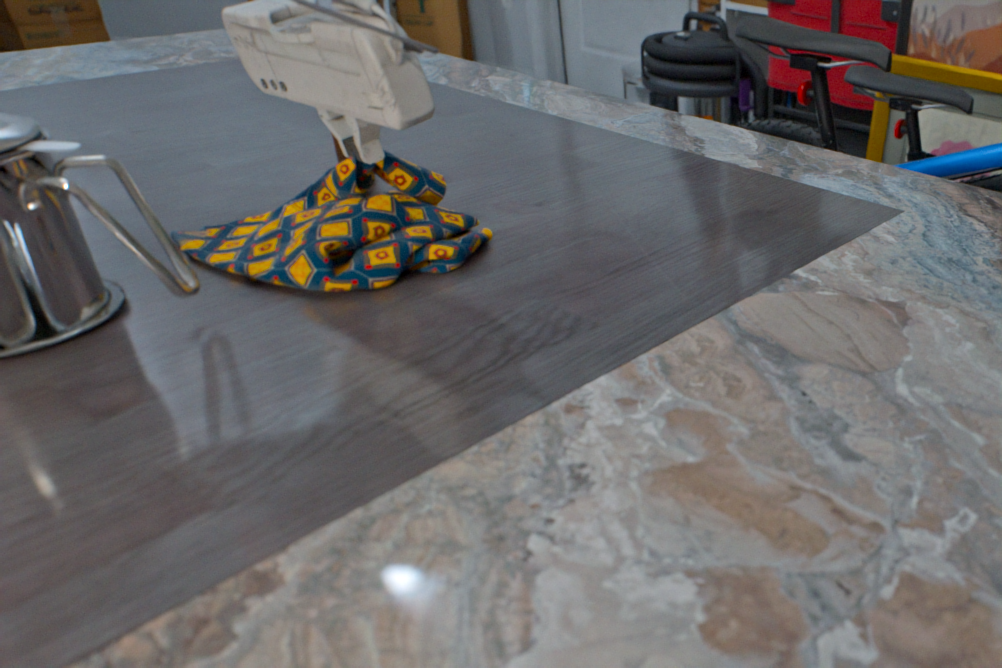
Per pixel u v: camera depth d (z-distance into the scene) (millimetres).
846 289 752
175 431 526
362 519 471
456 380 593
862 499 510
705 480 516
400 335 640
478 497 492
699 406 584
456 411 561
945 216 918
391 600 423
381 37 641
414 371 599
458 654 398
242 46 723
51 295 594
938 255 827
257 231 751
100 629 398
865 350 662
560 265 759
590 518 482
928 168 1395
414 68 663
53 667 379
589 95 1256
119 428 526
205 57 1317
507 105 1184
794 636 418
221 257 713
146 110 1071
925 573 460
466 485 500
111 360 589
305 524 464
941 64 2264
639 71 3119
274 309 662
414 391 578
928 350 668
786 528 484
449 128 1080
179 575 428
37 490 475
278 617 410
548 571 446
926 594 447
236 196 851
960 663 410
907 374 635
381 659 393
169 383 570
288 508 474
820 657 409
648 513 488
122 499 473
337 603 420
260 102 1129
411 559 447
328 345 622
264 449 517
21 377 566
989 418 591
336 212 718
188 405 550
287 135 1020
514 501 491
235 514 468
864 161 1064
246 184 880
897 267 798
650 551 463
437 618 415
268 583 428
